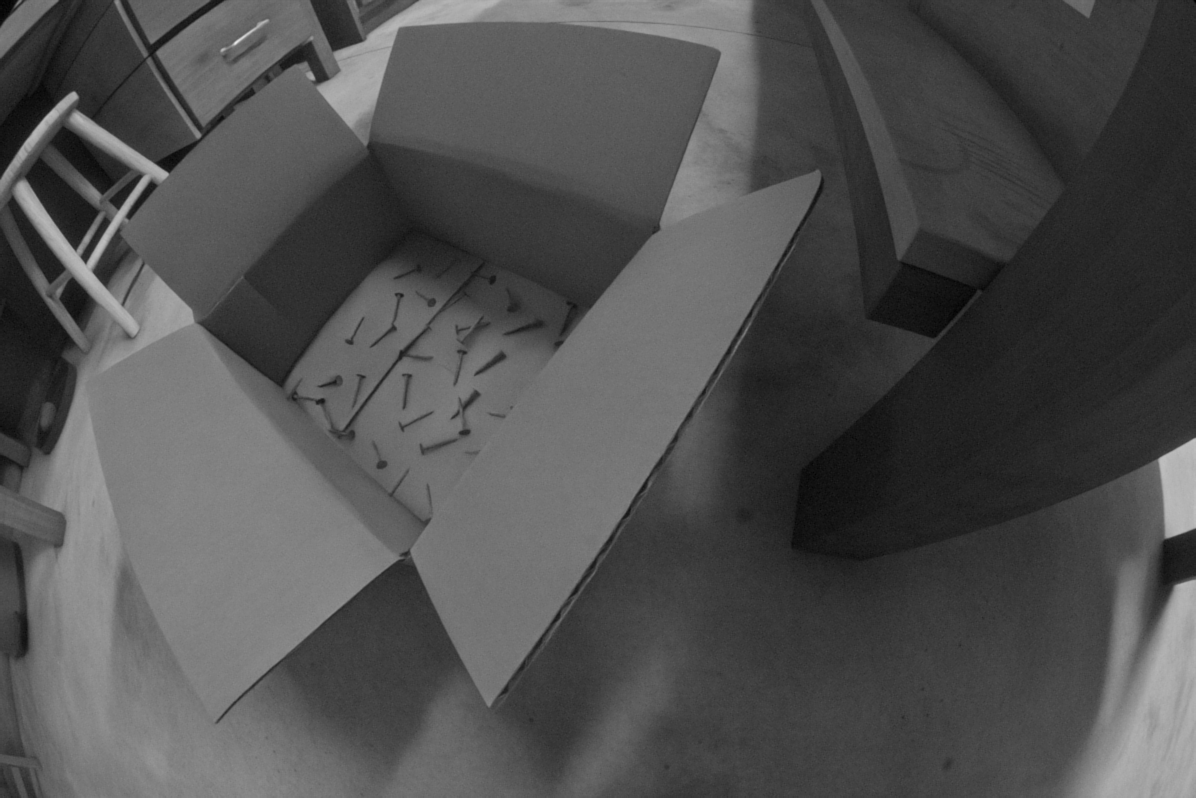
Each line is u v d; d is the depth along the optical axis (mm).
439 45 265
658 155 236
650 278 202
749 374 363
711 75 201
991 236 114
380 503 272
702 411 354
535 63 242
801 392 354
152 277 536
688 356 134
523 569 121
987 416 112
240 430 211
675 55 204
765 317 383
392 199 402
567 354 210
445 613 134
